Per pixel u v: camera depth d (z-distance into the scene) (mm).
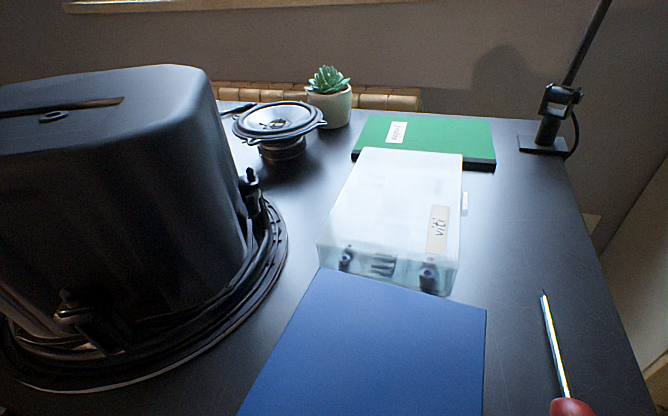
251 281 308
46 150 180
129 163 193
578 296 282
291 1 874
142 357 259
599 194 943
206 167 245
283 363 204
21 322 250
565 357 242
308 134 582
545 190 403
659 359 736
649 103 776
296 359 205
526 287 293
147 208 212
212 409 232
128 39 1179
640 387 224
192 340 267
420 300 233
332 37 929
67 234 209
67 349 256
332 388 190
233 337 276
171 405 236
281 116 530
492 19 777
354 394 186
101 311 223
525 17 754
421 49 869
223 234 273
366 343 210
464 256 328
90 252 221
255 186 319
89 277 233
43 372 258
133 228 215
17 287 222
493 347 252
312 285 251
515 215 371
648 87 759
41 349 257
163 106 223
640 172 872
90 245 217
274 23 961
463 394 182
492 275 306
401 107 859
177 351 264
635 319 830
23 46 1389
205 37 1067
